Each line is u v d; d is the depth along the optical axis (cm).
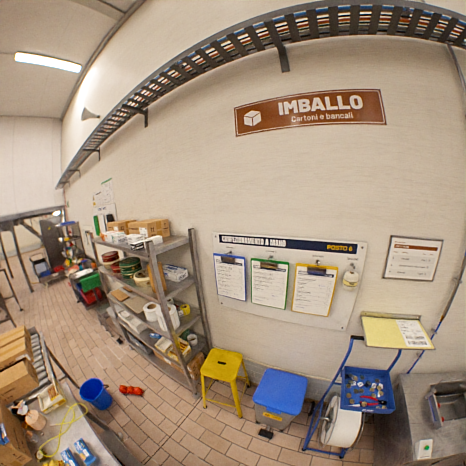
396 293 64.0
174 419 98.4
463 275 40.9
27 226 345.7
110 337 193.5
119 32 110.8
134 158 135.5
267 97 72.2
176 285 114.1
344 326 81.0
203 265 122.8
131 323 151.2
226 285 110.7
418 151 45.0
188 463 60.7
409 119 42.6
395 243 60.4
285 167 79.6
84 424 36.8
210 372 100.2
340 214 72.4
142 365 156.4
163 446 71.8
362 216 67.1
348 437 48.4
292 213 84.1
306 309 87.4
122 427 79.9
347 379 67.8
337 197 71.2
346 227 72.3
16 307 199.9
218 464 61.5
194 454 68.7
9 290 255.0
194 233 116.8
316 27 37.8
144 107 108.9
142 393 120.3
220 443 79.3
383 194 59.5
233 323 124.0
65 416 35.9
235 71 74.3
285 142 75.9
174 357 117.6
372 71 42.7
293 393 82.7
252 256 100.0
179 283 117.0
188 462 61.5
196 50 57.3
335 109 58.9
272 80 67.7
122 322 160.2
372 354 75.1
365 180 62.4
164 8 74.3
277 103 70.9
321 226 78.4
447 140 34.6
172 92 98.5
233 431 89.9
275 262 89.8
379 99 46.7
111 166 161.0
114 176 160.9
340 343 85.4
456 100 23.9
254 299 102.8
